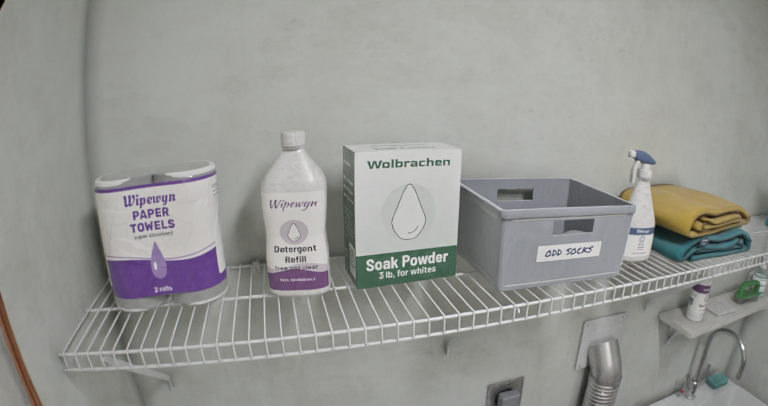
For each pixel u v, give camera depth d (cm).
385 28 81.1
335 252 92.5
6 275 34.8
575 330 127.9
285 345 94.6
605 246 83.9
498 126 97.5
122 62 62.2
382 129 88.0
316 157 84.6
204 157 75.5
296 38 75.2
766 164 146.1
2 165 33.9
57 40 45.1
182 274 63.7
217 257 68.1
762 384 163.4
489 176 100.7
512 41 92.0
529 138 101.5
